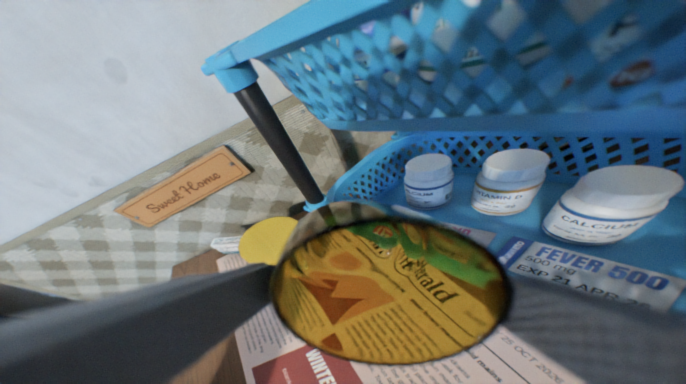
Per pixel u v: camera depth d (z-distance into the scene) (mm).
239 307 80
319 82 111
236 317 78
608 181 152
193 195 335
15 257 373
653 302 150
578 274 174
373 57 85
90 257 407
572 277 175
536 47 101
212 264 376
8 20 185
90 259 411
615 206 150
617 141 191
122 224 364
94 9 189
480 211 241
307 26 78
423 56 76
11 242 347
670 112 60
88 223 349
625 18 67
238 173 321
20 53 200
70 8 186
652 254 169
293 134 303
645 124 65
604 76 60
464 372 168
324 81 109
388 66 86
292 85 128
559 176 232
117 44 208
